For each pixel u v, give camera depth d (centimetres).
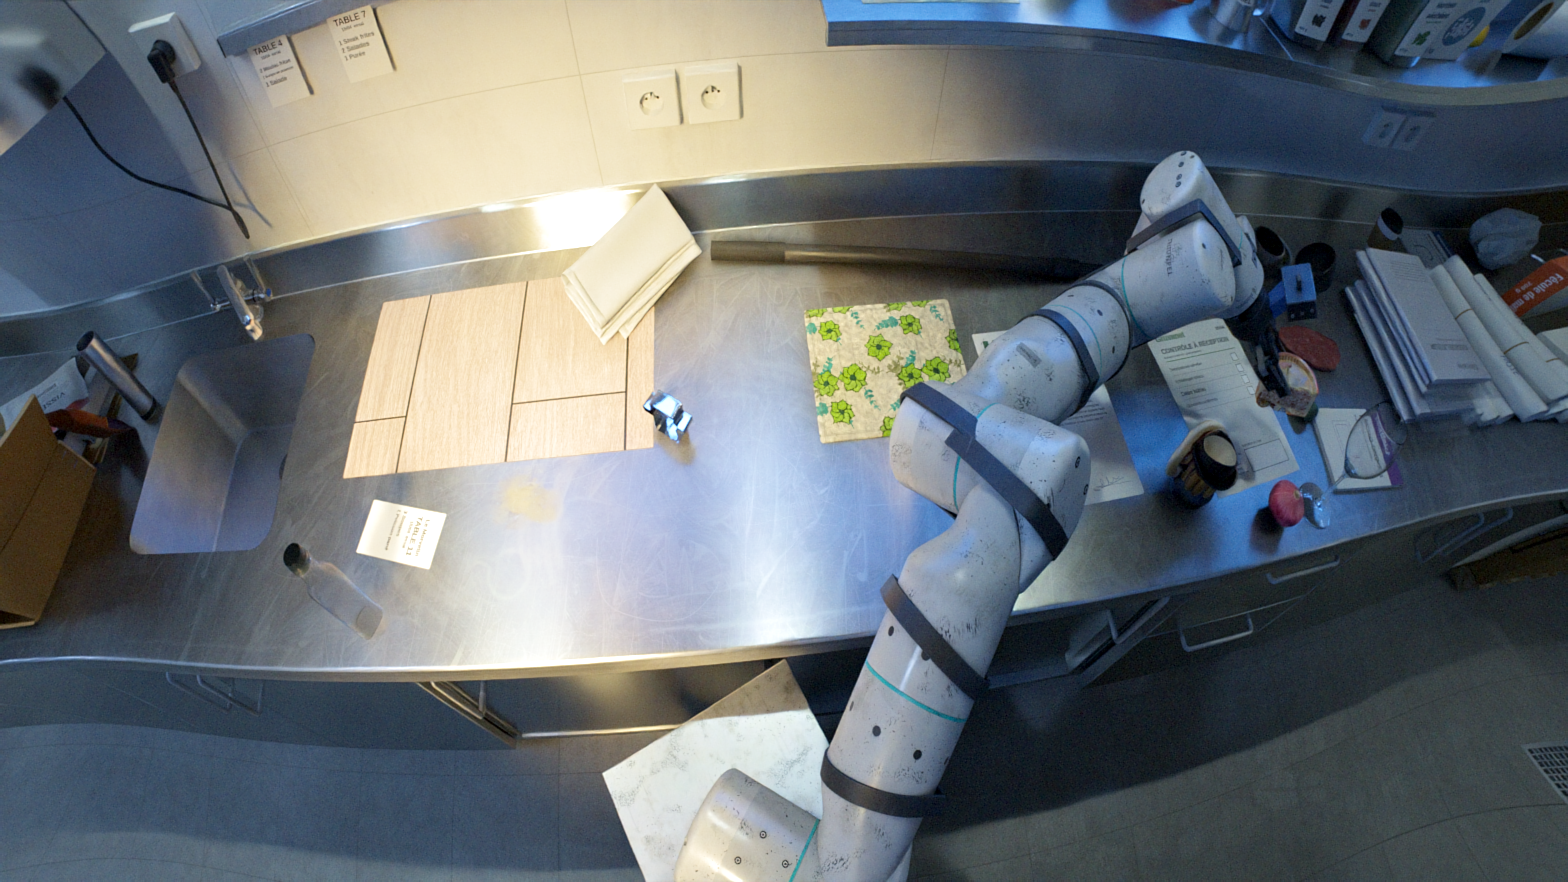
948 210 127.3
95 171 92.0
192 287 115.7
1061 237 125.6
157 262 110.8
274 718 131.6
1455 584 179.2
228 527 126.8
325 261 118.6
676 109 106.1
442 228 117.7
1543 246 131.2
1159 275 75.7
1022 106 112.3
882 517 99.8
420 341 115.9
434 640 91.5
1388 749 157.0
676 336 115.3
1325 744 160.7
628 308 113.9
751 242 120.7
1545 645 168.2
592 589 95.2
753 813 60.1
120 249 105.8
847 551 97.4
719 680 129.0
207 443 124.9
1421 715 160.4
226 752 163.8
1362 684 167.5
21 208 94.7
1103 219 128.2
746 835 58.6
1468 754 153.7
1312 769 157.8
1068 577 94.8
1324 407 107.6
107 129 86.9
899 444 65.8
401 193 112.6
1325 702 166.5
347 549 97.8
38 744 160.0
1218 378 110.4
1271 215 130.8
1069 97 111.0
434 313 118.8
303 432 107.8
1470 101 85.0
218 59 84.1
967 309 117.3
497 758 168.6
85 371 112.7
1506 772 151.0
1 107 65.5
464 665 90.0
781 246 120.2
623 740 171.4
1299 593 127.5
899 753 55.6
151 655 87.9
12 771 156.4
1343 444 102.9
